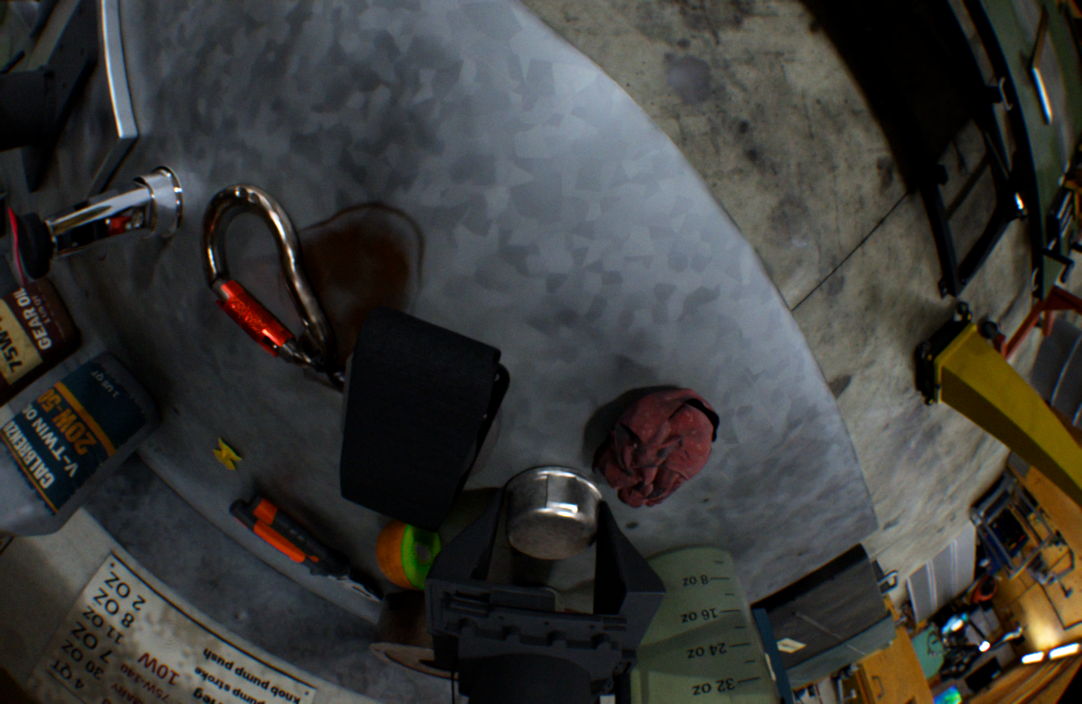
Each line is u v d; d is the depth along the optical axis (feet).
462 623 0.423
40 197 0.437
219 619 0.856
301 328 0.605
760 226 3.096
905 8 1.458
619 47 2.519
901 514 5.186
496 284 0.539
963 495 5.005
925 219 2.648
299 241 0.529
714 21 2.261
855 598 1.062
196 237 0.536
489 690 0.360
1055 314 2.383
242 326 0.542
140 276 0.587
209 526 1.082
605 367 0.587
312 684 0.929
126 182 0.481
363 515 0.853
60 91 0.282
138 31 0.320
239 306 0.533
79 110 0.342
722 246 0.480
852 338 3.490
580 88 0.405
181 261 0.562
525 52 0.388
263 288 0.574
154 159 0.460
